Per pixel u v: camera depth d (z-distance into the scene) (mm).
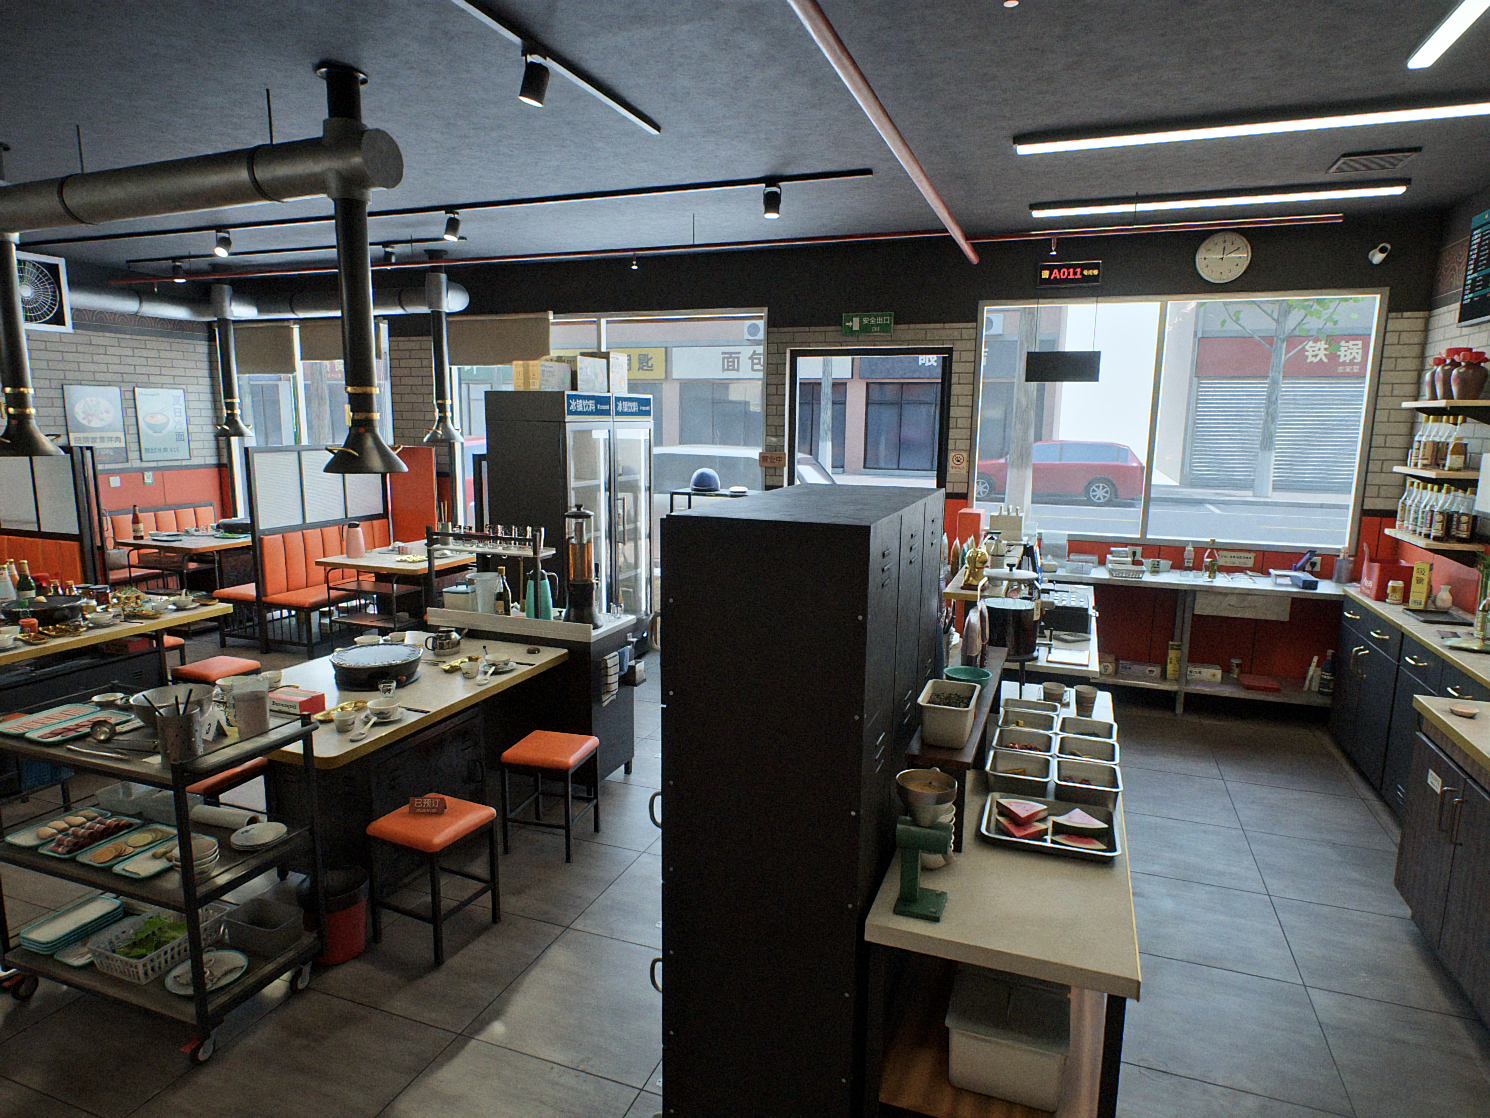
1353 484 5489
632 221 5580
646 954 3033
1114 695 5941
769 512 1784
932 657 2475
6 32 2872
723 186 4627
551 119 3661
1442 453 4469
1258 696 5329
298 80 3260
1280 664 5719
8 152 4225
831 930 1745
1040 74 3123
